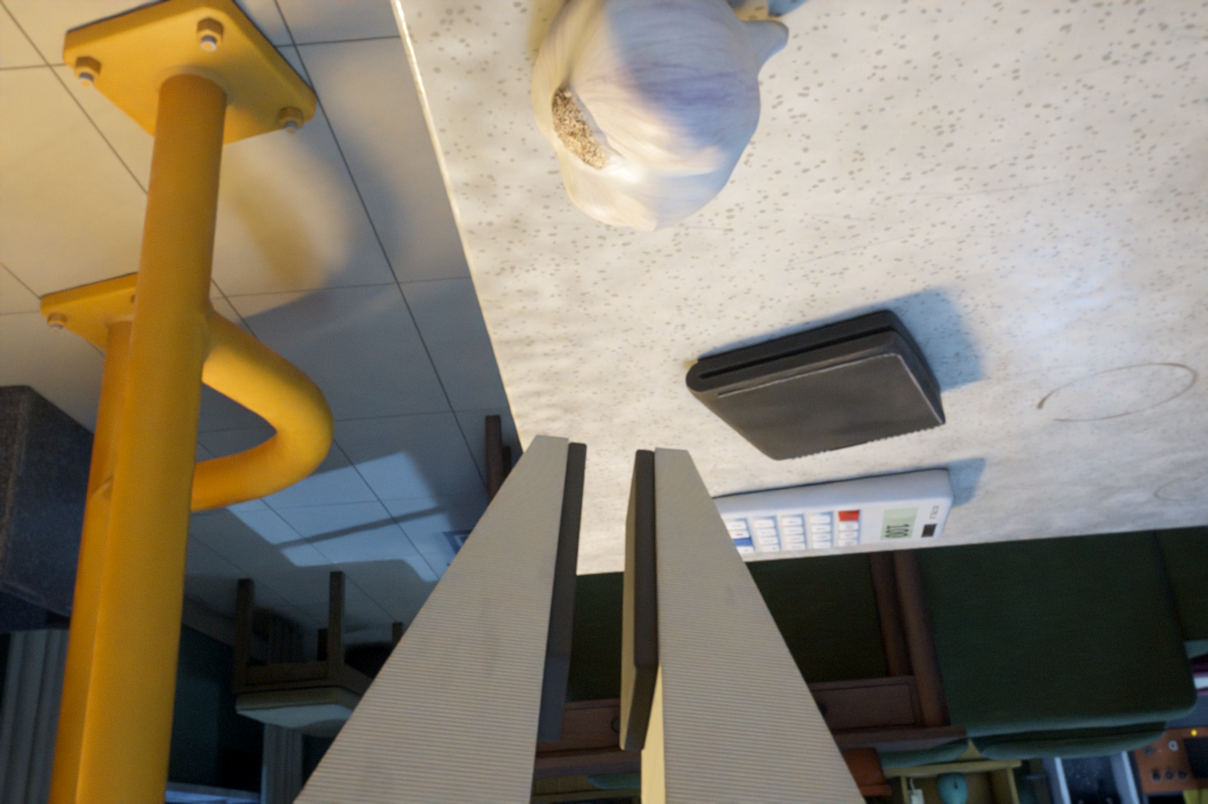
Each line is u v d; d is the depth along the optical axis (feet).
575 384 1.572
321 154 5.100
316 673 11.957
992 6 0.899
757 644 0.282
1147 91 1.021
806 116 1.020
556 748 7.348
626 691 0.291
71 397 7.440
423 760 0.236
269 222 5.604
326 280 6.203
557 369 1.518
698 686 0.266
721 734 0.252
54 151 4.935
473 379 7.642
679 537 0.321
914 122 1.041
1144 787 15.599
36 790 8.184
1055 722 8.345
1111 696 8.331
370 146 5.069
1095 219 1.237
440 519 10.755
